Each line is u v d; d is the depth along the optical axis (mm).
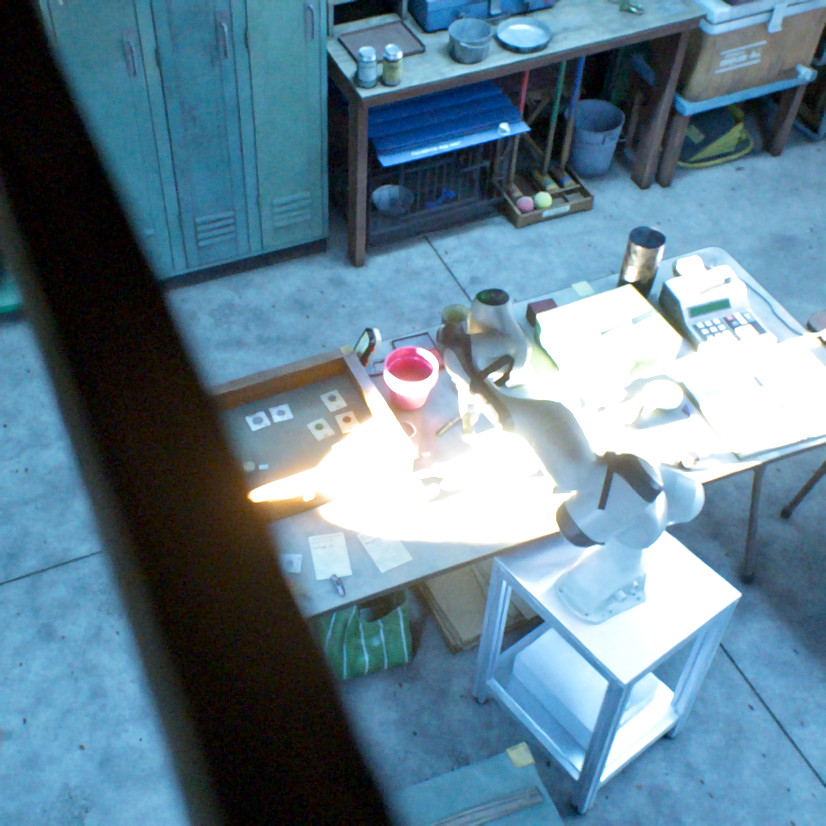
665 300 3279
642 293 3289
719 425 2981
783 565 3607
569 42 4157
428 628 3433
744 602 3514
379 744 3185
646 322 3130
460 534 2753
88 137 395
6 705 3262
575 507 2191
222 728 248
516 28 4218
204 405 311
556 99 4565
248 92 3954
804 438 2958
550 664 3075
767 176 4959
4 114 403
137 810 3061
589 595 2648
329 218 4760
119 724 3222
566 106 5253
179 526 284
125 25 3620
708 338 3162
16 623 3438
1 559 3591
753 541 3441
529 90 4571
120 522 284
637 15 4278
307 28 3872
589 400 3056
